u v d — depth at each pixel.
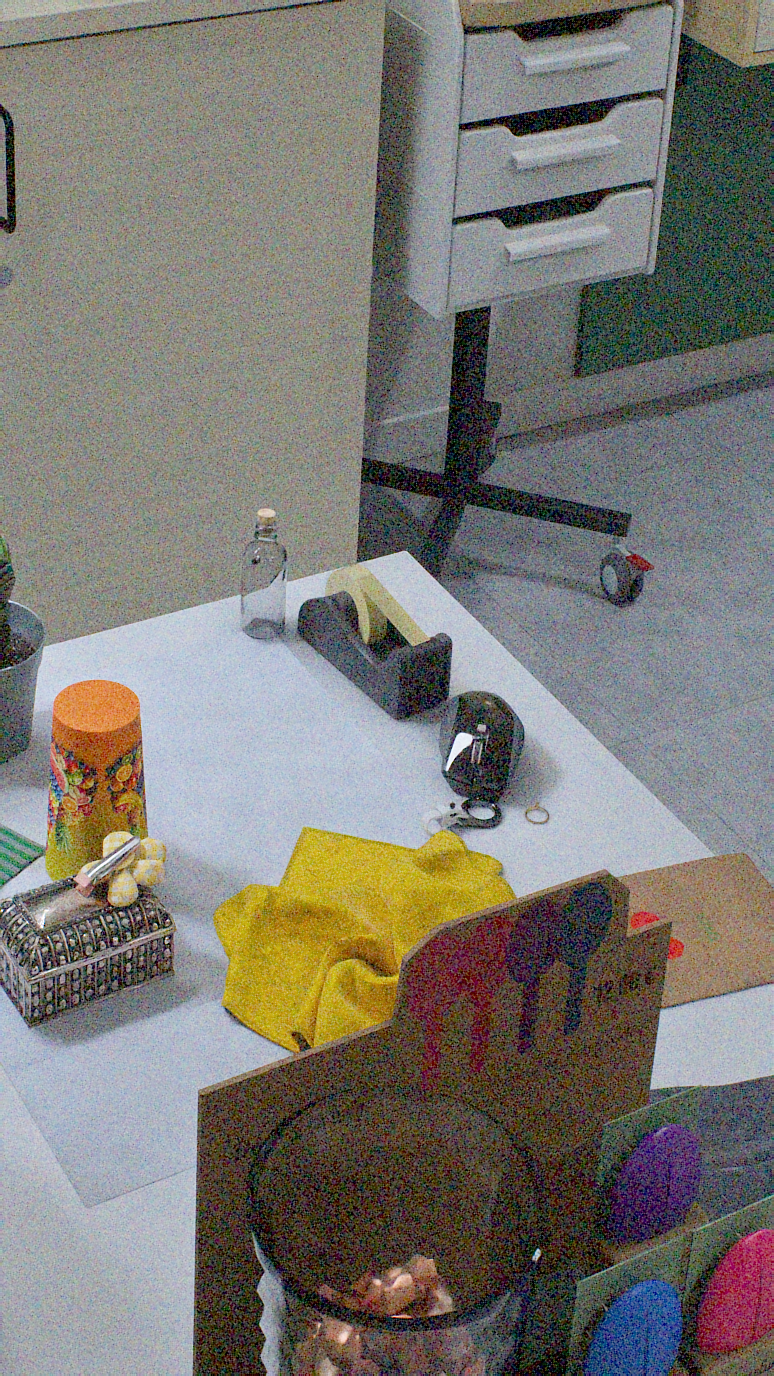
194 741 1.972
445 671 2.022
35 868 1.827
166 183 3.063
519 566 3.764
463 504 3.670
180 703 2.014
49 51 2.900
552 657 3.561
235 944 1.729
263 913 1.745
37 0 2.897
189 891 1.816
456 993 1.291
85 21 2.894
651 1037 1.396
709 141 4.040
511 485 3.970
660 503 3.952
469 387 3.617
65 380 3.113
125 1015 1.700
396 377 3.938
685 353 4.235
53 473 3.165
